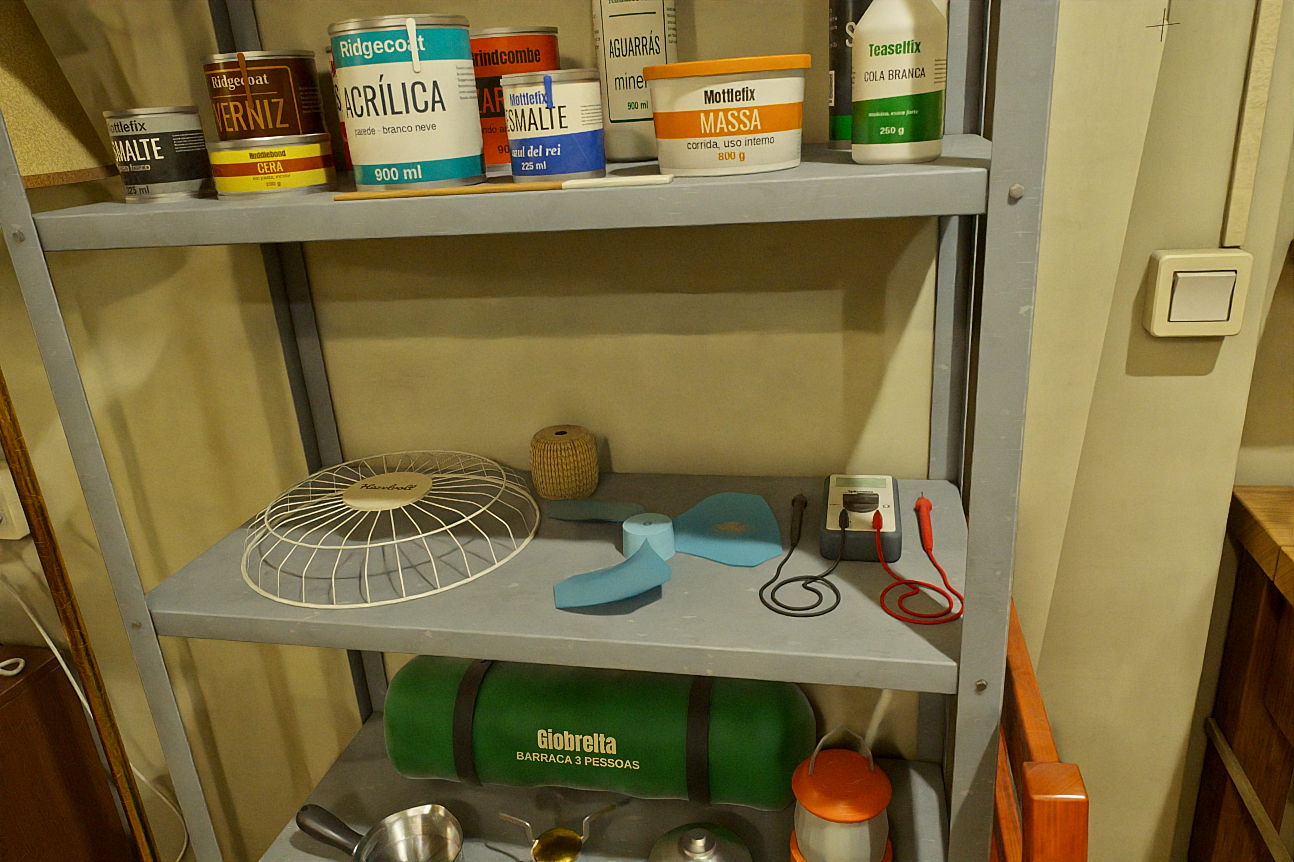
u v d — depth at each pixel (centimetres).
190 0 100.9
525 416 110.1
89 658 110.9
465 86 70.3
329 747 137.1
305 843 108.6
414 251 105.6
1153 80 77.3
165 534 129.3
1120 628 95.2
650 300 101.5
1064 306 85.2
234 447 121.2
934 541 87.7
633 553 87.7
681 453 107.3
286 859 106.5
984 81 83.5
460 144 70.6
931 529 88.5
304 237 68.7
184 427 121.9
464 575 87.9
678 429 106.3
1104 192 81.1
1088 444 89.2
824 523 86.2
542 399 108.8
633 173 72.1
